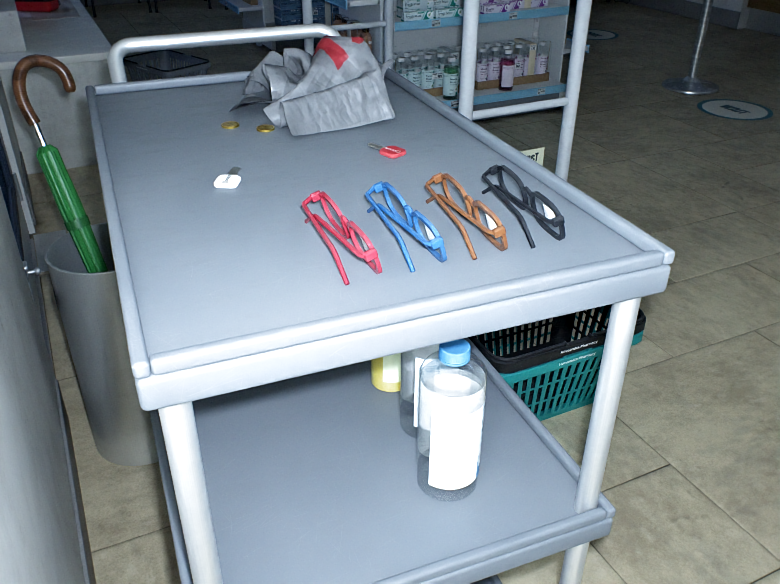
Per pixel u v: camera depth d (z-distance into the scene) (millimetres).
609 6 6549
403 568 759
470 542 788
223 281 624
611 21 5978
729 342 2088
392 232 705
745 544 1481
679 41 5363
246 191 788
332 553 775
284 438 925
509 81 3685
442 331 588
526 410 952
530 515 820
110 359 1505
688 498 1585
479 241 690
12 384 939
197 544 618
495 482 862
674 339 2099
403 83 1115
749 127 3706
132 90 1104
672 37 5477
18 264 1519
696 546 1476
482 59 3763
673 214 2819
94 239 1545
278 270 641
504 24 3882
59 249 1533
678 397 1877
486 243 686
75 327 1481
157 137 934
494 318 602
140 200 767
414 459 894
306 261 655
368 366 1055
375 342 568
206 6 6483
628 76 4531
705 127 3704
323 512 822
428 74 3563
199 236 696
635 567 1432
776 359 2019
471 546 783
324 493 847
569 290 620
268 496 843
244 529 802
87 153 3206
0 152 2340
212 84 1144
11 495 720
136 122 984
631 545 1477
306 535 795
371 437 928
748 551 1466
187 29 5659
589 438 769
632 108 3971
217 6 6485
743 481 1628
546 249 676
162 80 1114
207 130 958
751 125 3733
